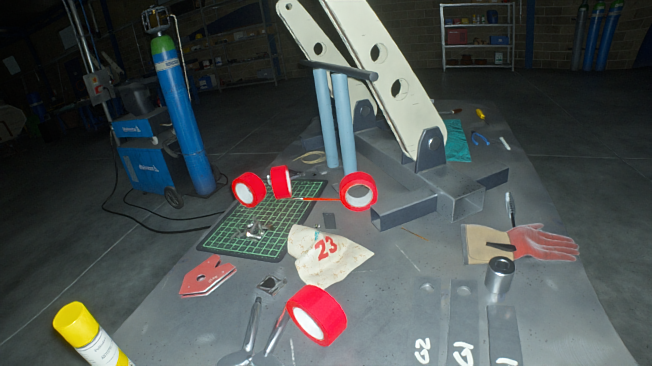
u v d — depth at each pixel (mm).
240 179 1018
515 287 598
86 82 3336
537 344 472
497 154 1140
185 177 2779
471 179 862
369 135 1282
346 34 712
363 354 540
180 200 2649
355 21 704
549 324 499
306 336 595
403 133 887
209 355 576
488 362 471
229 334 620
